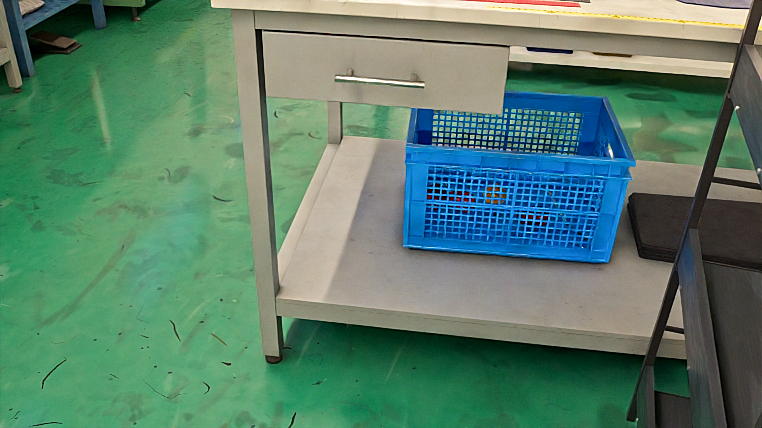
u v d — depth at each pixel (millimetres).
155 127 2636
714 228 1691
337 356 1626
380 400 1514
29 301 1762
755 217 1738
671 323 1446
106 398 1497
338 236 1692
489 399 1523
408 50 1163
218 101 2854
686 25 1052
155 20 3765
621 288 1543
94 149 2475
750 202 1800
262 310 1515
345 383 1554
